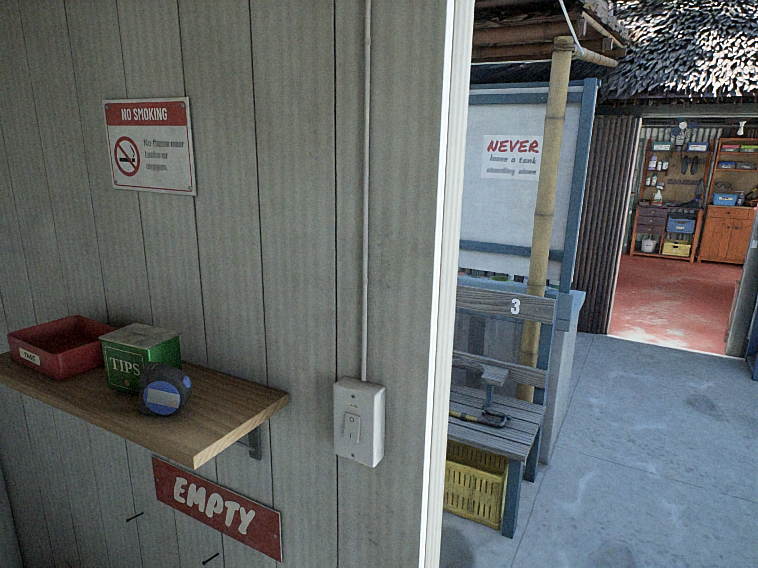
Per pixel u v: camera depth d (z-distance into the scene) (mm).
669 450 2897
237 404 778
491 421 2281
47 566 1465
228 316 846
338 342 744
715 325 4908
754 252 3956
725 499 2505
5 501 1475
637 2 5344
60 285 1077
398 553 785
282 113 697
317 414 800
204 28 728
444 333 709
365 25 600
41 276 1106
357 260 694
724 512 2416
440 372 719
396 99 611
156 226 880
